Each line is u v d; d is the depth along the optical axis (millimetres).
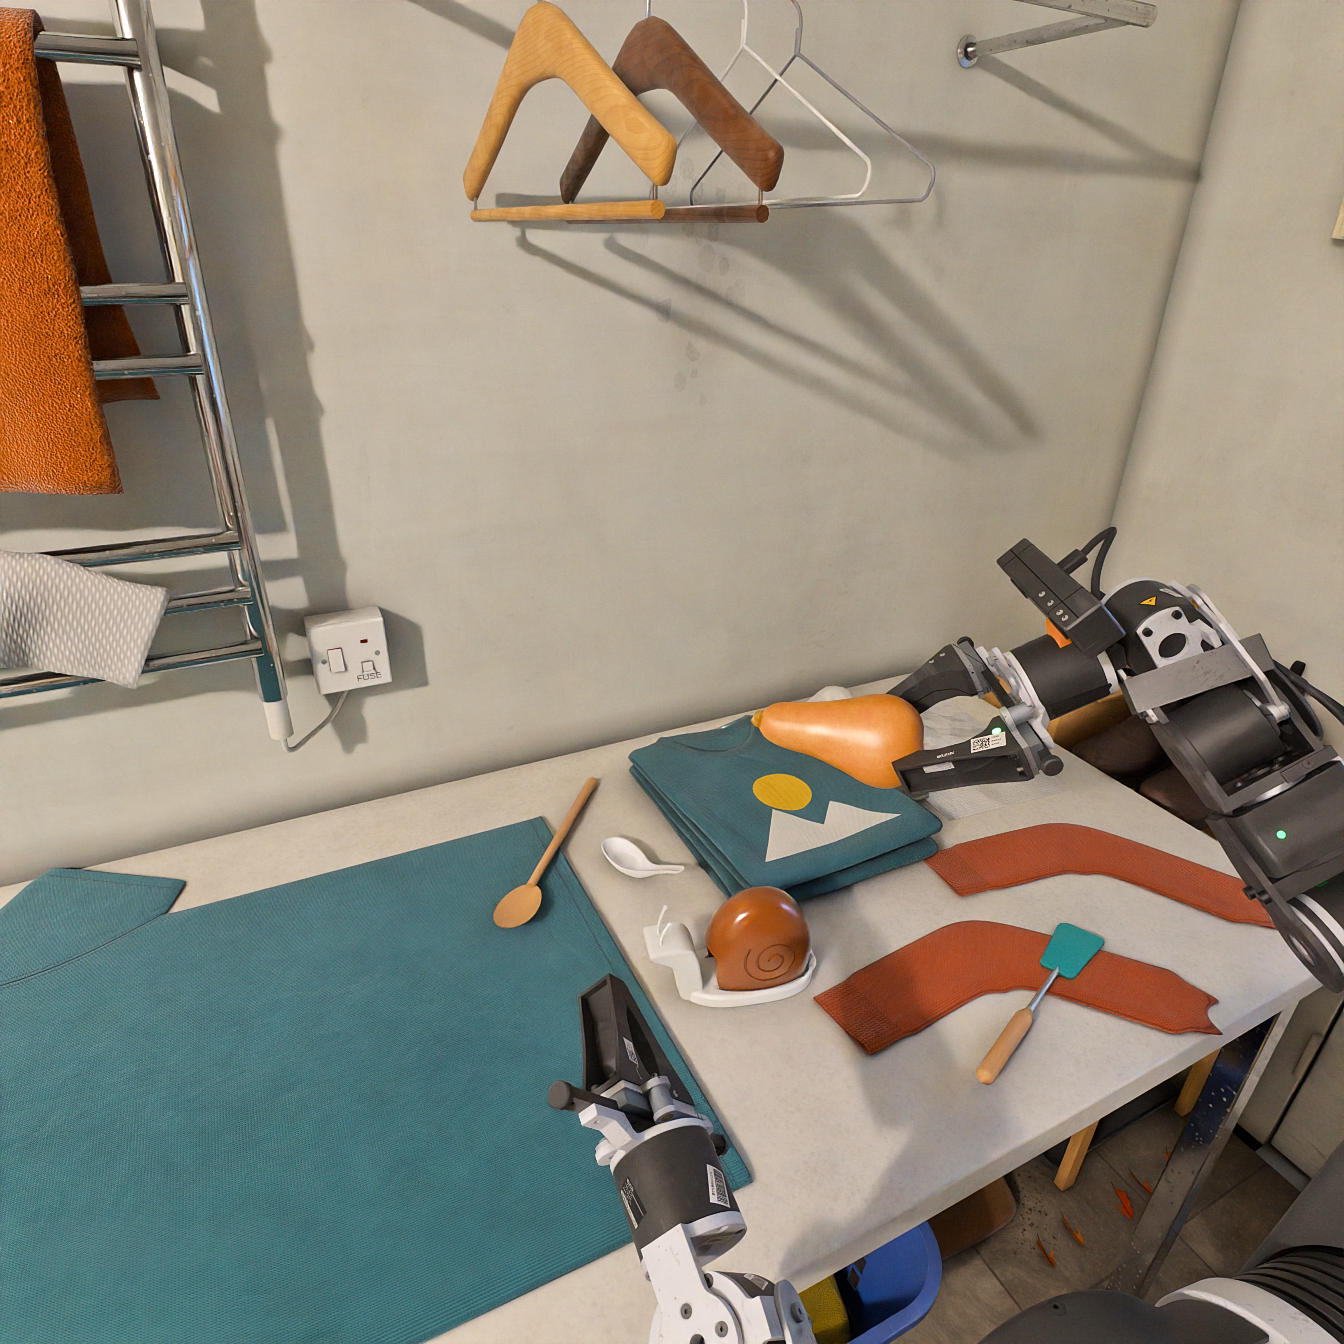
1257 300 1289
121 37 654
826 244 1097
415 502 1001
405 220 875
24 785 936
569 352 1008
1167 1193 1166
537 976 848
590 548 1128
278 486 927
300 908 926
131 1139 682
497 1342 565
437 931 900
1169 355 1430
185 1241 613
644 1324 577
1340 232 1141
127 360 741
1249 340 1311
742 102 975
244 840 1035
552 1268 605
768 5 943
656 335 1047
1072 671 559
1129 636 553
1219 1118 1072
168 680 959
